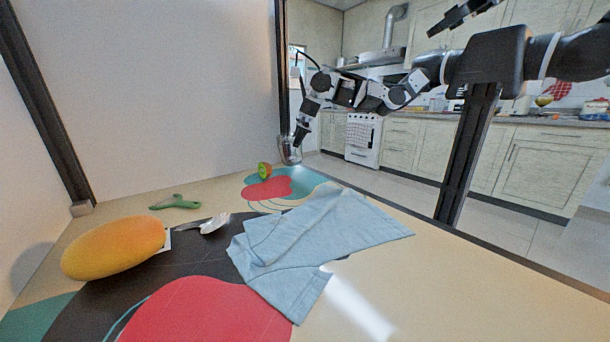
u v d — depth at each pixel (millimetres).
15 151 309
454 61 544
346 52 3666
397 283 261
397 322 216
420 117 2346
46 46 374
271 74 649
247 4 551
